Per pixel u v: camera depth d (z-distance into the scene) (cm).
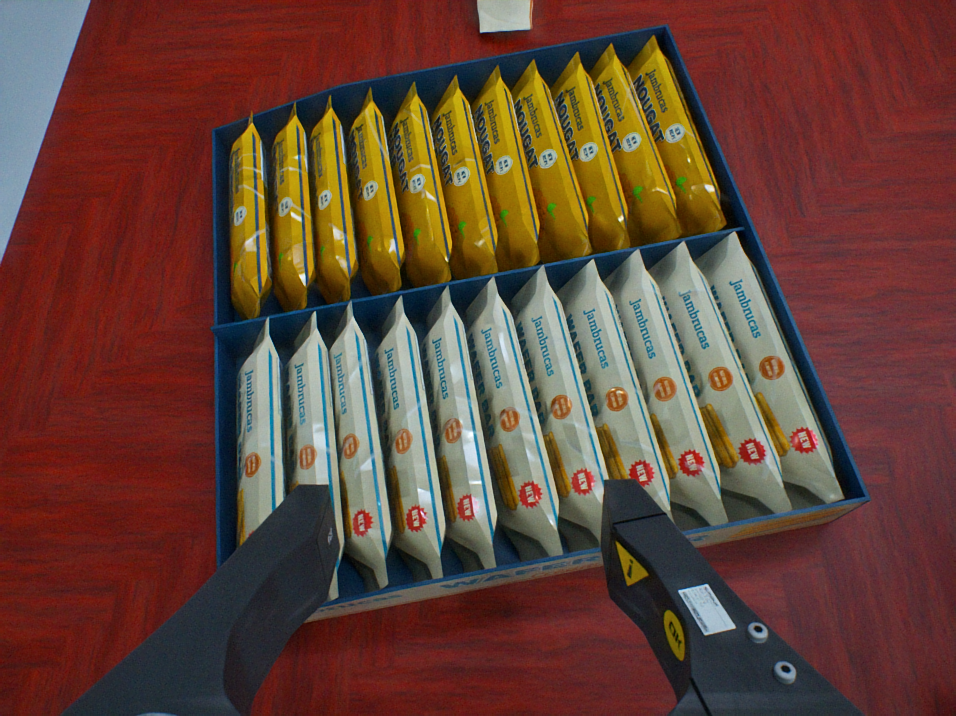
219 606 16.4
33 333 37.5
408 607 30.1
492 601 29.9
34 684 29.8
